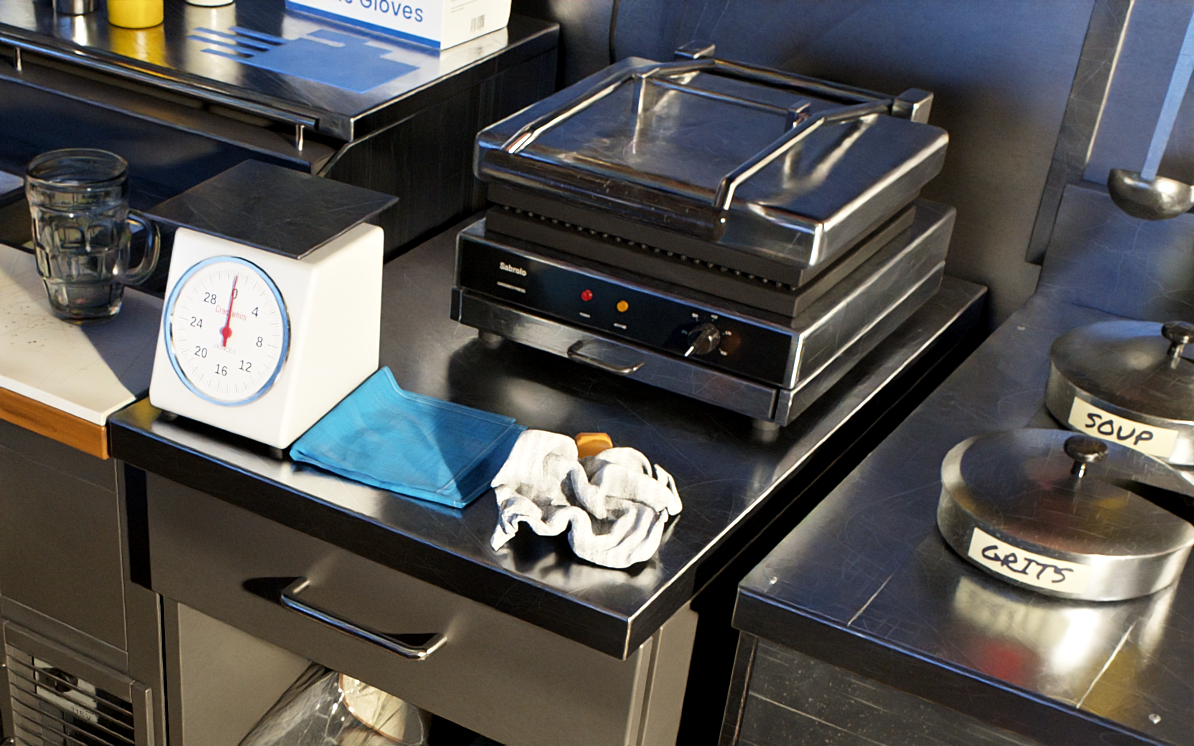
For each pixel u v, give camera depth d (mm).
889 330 1651
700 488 1463
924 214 1667
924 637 1284
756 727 1415
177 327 1496
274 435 1474
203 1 1933
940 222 1659
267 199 1472
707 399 1541
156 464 1525
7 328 1662
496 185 1582
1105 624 1303
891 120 1604
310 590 1548
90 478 1678
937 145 1577
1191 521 1364
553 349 1604
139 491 1647
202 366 1493
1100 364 1518
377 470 1462
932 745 1328
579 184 1435
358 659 1555
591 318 1568
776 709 1395
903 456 1493
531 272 1581
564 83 1969
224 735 1857
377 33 1879
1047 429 1434
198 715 1799
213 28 1877
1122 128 1662
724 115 1602
